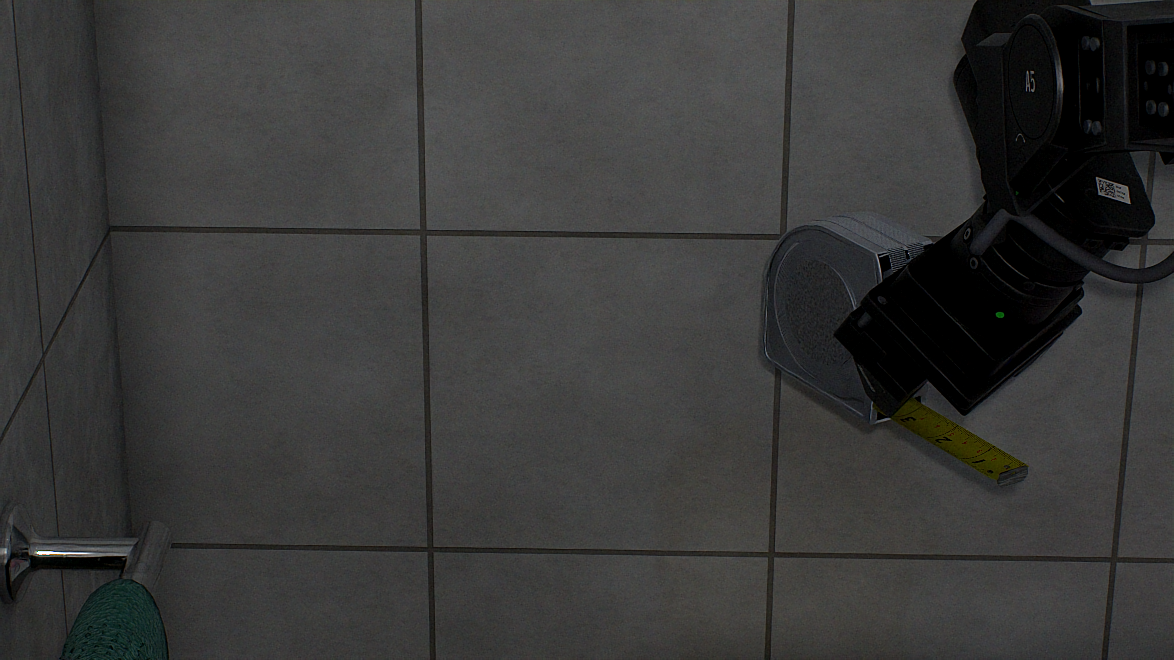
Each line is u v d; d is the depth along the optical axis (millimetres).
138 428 1521
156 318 1493
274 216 1467
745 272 1474
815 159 1447
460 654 1577
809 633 1566
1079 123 1087
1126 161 1178
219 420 1518
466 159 1451
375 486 1533
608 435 1517
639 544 1545
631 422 1513
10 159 1238
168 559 1556
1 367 1226
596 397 1507
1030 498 1527
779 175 1451
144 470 1532
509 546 1547
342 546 1550
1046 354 1490
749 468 1523
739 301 1481
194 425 1520
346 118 1443
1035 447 1514
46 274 1316
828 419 1510
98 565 1236
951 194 1453
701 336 1491
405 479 1531
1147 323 1481
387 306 1487
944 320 1202
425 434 1519
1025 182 1131
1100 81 1080
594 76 1430
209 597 1565
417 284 1482
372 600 1564
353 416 1515
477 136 1445
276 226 1469
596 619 1566
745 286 1478
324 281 1482
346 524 1544
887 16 1413
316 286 1483
